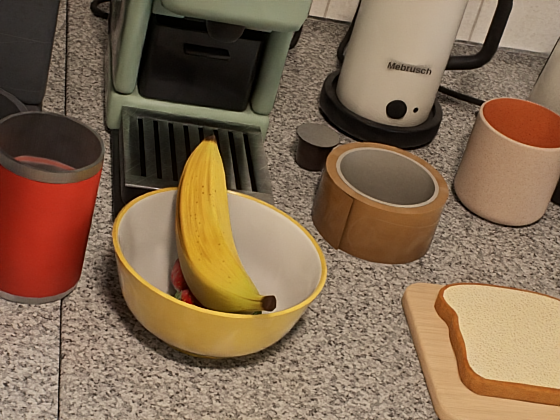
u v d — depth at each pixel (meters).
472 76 1.429
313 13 1.445
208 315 0.919
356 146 1.168
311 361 1.009
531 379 1.009
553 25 1.481
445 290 1.072
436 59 1.239
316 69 1.366
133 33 1.131
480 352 1.020
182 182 1.002
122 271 0.948
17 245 0.960
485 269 1.154
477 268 1.153
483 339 1.034
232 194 1.035
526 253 1.188
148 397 0.941
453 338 1.038
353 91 1.264
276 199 1.167
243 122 1.187
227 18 1.042
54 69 1.254
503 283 1.144
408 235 1.117
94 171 0.950
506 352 1.027
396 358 1.034
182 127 1.155
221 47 1.148
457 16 1.225
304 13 1.048
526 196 1.191
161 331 0.948
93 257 1.049
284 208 1.159
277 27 1.051
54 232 0.957
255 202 1.035
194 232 0.973
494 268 1.159
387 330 1.059
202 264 0.950
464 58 1.281
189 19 1.130
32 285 0.978
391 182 1.186
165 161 1.109
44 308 0.990
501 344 1.034
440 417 0.988
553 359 1.034
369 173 1.183
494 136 1.174
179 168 1.105
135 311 0.957
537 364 1.024
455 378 1.011
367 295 1.089
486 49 1.276
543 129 1.235
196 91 1.169
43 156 1.004
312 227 1.146
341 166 1.156
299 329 1.036
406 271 1.126
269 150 1.227
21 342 0.956
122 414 0.923
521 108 1.233
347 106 1.273
